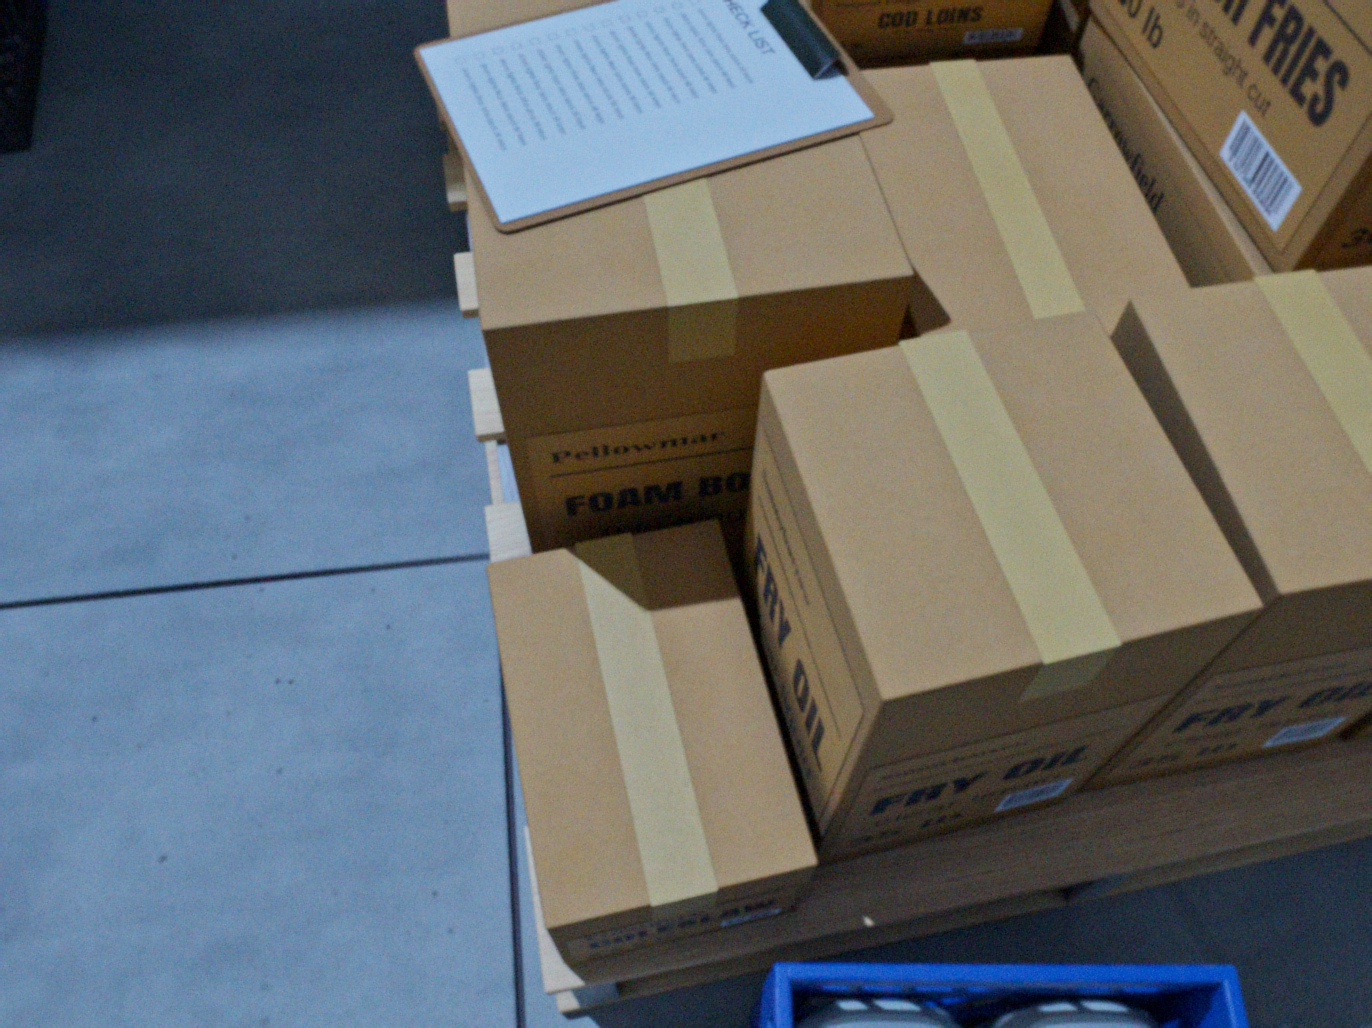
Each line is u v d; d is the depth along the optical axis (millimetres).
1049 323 745
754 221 777
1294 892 1063
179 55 1711
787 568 767
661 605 887
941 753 719
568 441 845
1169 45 995
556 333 739
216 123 1627
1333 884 1068
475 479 1303
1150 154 1051
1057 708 701
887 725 639
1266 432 699
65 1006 997
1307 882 1069
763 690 850
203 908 1045
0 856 1067
